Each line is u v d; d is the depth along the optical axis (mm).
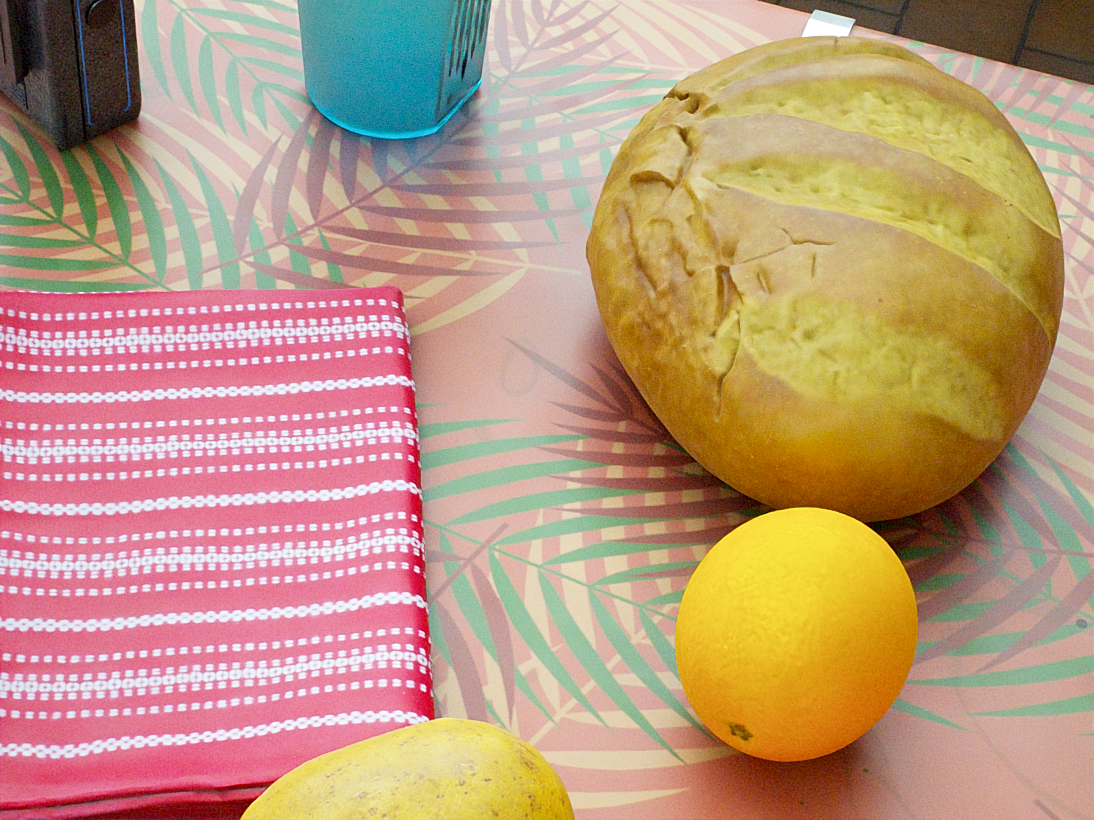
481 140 1019
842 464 839
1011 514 900
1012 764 826
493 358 937
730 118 898
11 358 901
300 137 1014
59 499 865
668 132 902
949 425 842
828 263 848
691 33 1073
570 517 887
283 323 922
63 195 983
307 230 977
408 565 849
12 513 856
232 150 1006
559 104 1037
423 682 817
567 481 898
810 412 834
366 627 831
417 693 812
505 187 1001
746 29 1077
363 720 799
